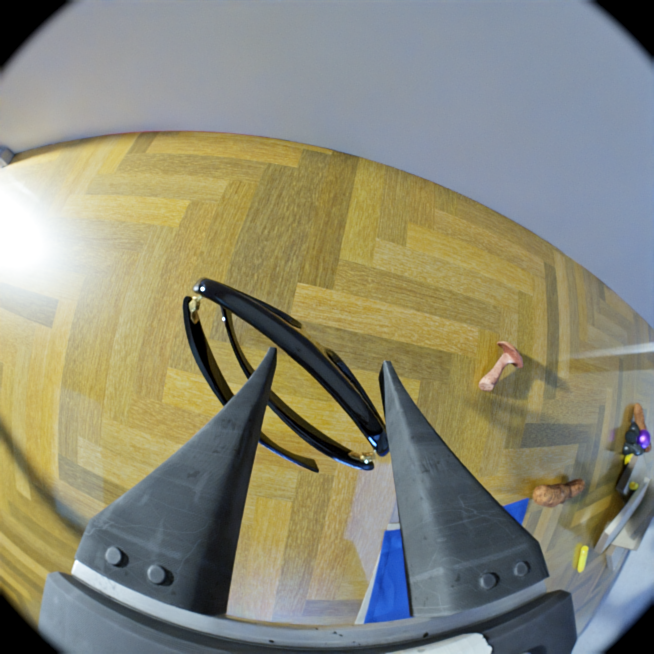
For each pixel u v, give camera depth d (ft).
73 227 0.633
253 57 0.466
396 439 0.294
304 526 0.645
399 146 0.759
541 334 0.889
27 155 0.591
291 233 0.763
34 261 0.582
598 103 0.287
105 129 0.661
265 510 0.635
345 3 0.294
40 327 0.567
